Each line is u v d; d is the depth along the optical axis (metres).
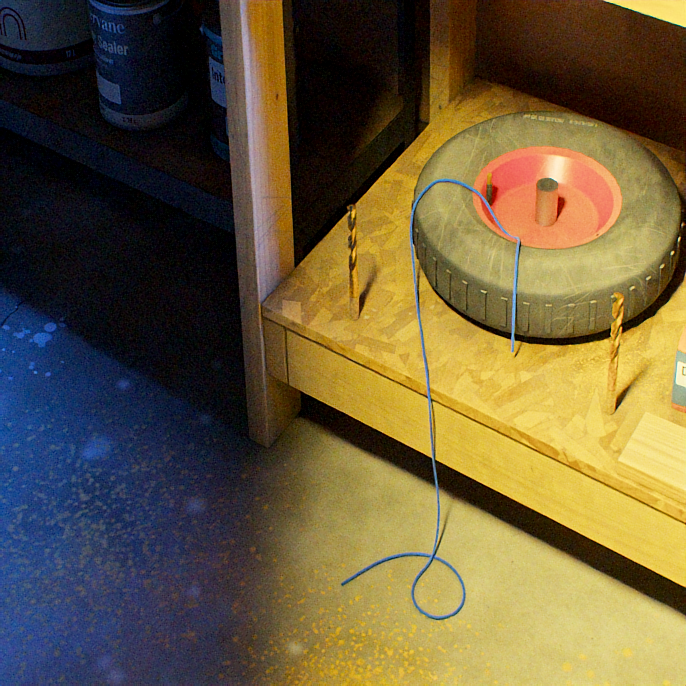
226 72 2.053
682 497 1.918
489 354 2.124
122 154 2.670
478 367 2.107
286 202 2.205
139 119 2.705
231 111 2.079
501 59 2.650
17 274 2.657
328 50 2.879
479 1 2.621
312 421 2.385
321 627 2.106
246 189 2.128
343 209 2.757
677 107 2.506
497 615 2.111
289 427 2.377
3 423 2.402
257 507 2.263
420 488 2.280
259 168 2.122
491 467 2.088
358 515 2.246
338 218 2.740
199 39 2.921
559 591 2.137
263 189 2.144
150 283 2.629
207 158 2.651
